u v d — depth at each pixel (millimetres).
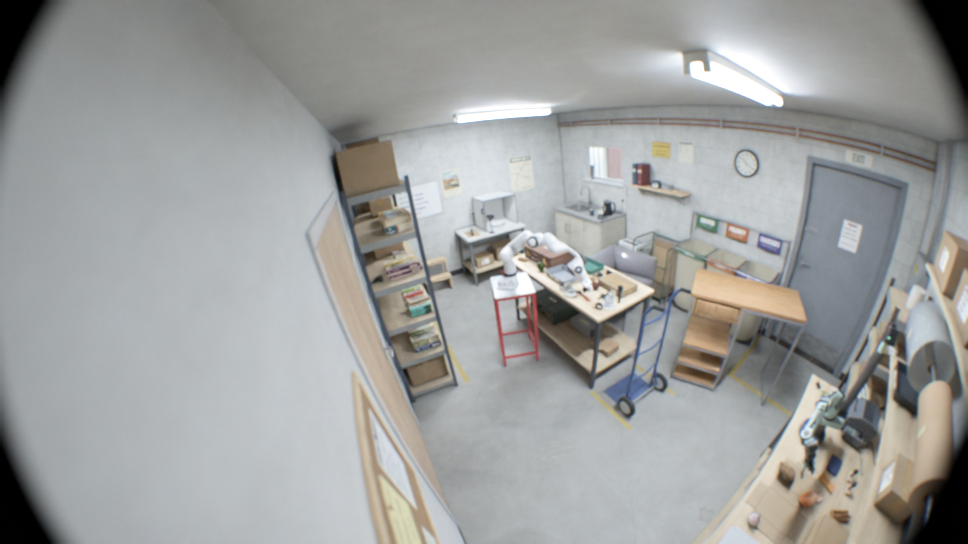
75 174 56
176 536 59
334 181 1803
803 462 531
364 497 390
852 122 1049
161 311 130
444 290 4776
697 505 1296
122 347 84
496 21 556
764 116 1897
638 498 1510
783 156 1859
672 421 2007
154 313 122
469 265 4944
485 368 3058
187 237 182
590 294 2513
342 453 402
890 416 336
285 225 516
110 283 84
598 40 717
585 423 2229
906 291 705
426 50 708
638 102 2870
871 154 967
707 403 2041
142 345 102
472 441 2246
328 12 353
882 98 369
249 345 255
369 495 401
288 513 179
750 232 2474
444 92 1487
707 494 1336
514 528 1510
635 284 2412
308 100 915
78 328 54
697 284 2127
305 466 263
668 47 712
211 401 157
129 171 106
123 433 63
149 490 61
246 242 316
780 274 2122
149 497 58
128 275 102
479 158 4682
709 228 2938
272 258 404
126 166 103
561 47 804
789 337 2224
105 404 58
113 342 78
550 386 2691
